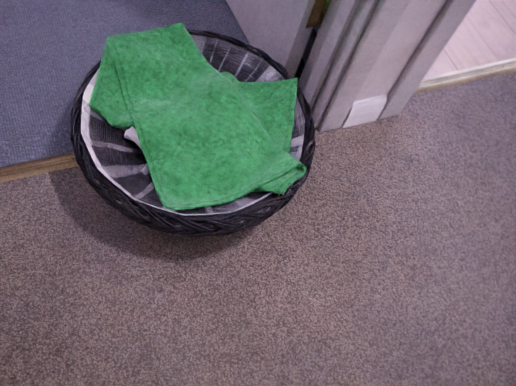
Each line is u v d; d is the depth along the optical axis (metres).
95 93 1.055
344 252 1.090
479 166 1.206
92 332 0.985
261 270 1.061
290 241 1.094
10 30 1.306
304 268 1.069
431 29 1.032
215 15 1.372
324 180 1.166
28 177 1.125
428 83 1.305
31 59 1.270
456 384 0.984
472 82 1.317
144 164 1.136
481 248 1.113
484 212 1.152
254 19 1.264
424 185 1.175
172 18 1.358
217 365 0.972
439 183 1.179
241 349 0.988
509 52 1.369
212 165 1.009
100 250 1.060
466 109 1.278
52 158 1.147
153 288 1.031
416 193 1.164
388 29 0.980
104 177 0.978
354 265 1.078
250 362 0.978
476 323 1.039
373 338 1.012
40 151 1.156
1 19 1.321
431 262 1.092
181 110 1.055
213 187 1.005
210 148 1.018
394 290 1.059
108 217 1.094
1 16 1.325
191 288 1.035
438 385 0.981
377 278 1.068
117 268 1.045
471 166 1.205
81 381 0.945
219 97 1.049
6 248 1.050
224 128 1.028
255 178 1.000
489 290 1.072
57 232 1.072
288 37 1.143
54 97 1.224
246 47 1.126
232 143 1.016
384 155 1.205
